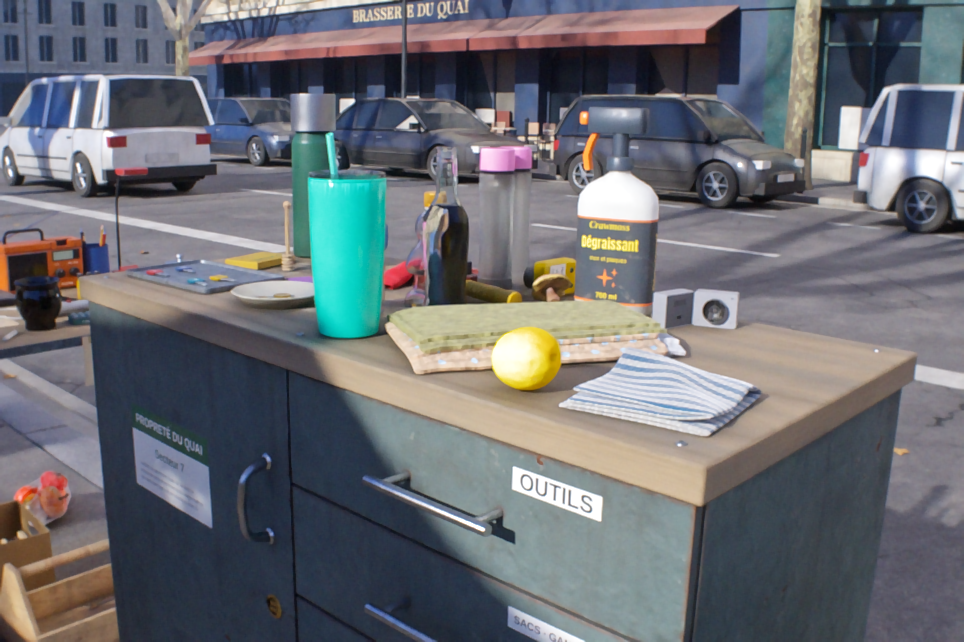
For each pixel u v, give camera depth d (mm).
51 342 1781
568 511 825
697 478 715
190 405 1273
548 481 836
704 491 716
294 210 1649
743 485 788
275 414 1128
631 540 781
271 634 1218
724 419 807
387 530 1011
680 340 1103
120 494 1486
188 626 1389
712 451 741
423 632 934
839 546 999
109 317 1414
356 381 992
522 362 861
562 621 849
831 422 887
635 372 896
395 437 976
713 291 1174
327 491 1076
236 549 1246
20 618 1931
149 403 1361
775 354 1044
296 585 1155
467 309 1099
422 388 921
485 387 906
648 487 749
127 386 1405
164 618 1445
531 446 831
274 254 1608
